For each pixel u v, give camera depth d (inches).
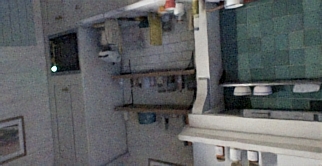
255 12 79.04
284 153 55.92
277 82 72.09
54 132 117.33
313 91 71.13
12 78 105.26
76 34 100.95
